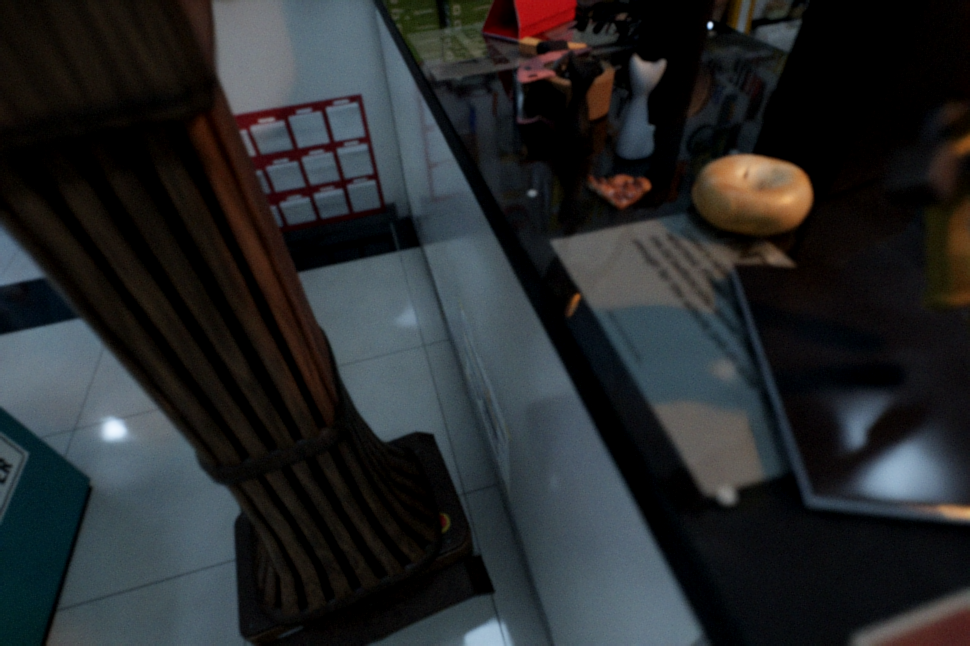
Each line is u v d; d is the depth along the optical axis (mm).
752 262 489
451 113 782
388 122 2096
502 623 1188
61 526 1336
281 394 642
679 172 617
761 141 588
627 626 550
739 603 284
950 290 337
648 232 533
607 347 425
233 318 567
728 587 290
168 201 460
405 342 1851
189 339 538
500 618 1196
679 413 374
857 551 300
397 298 2026
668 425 367
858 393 354
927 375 361
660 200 576
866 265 477
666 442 358
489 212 614
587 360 416
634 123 598
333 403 753
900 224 517
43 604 1222
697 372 399
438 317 1934
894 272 438
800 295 425
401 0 1298
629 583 511
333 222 2332
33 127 337
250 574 1108
